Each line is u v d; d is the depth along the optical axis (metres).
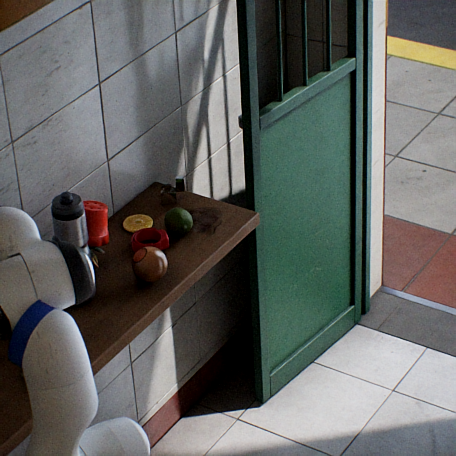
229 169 3.567
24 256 2.128
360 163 3.708
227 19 3.351
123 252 2.996
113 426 2.215
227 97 3.455
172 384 3.616
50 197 2.912
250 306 3.893
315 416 3.682
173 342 3.558
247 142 3.266
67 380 2.079
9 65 2.671
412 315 4.049
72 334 2.078
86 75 2.904
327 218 3.688
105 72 2.962
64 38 2.802
